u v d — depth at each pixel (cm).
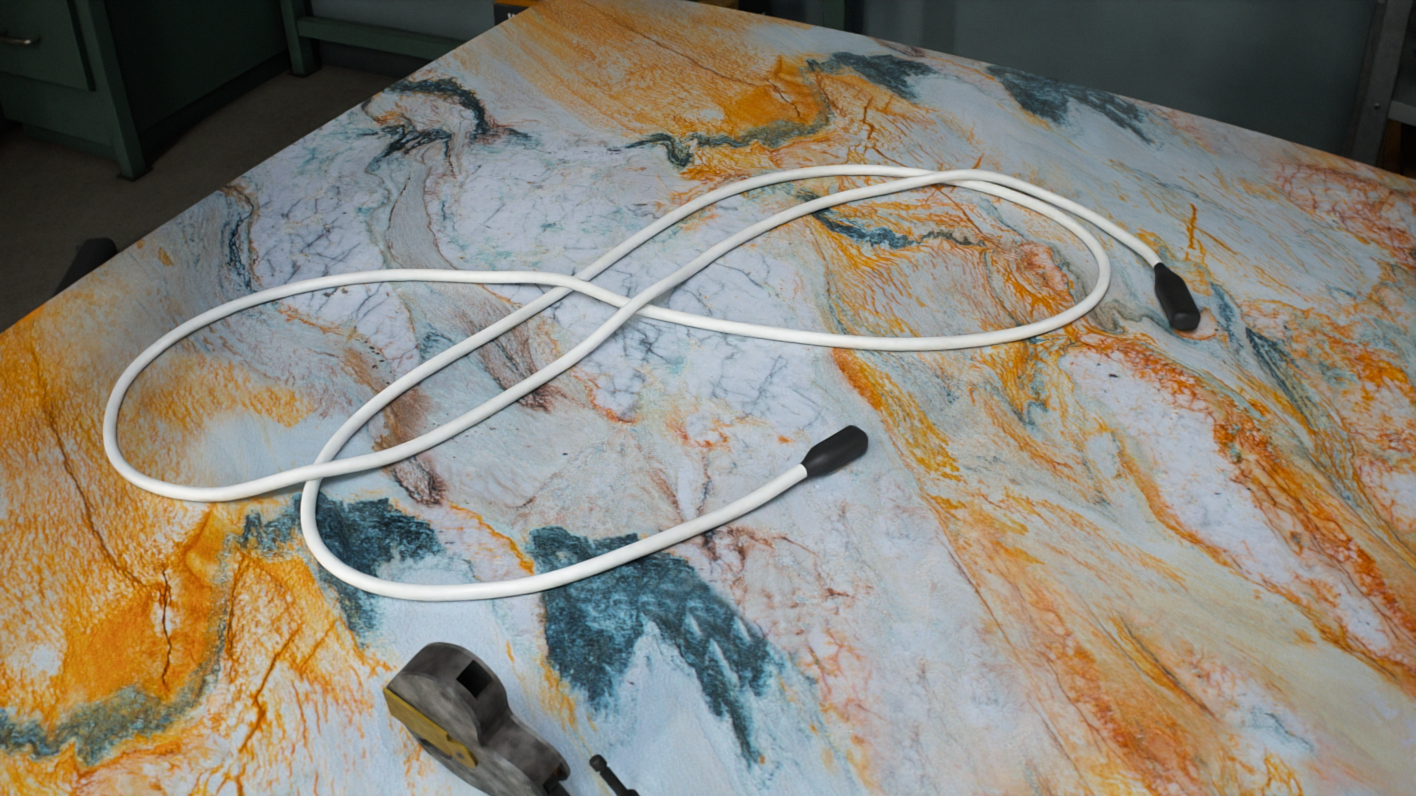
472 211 67.0
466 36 257.4
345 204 68.2
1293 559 45.2
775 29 85.6
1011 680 41.5
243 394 55.1
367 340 58.0
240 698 41.7
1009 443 51.0
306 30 271.0
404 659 43.0
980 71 79.6
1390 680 40.2
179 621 44.5
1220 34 179.4
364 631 44.1
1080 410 52.5
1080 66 195.0
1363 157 138.9
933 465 50.1
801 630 43.7
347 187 69.7
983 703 40.8
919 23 205.3
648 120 74.8
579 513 48.6
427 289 61.2
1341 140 178.2
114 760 39.4
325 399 54.6
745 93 77.4
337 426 53.1
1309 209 65.6
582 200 67.4
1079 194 66.8
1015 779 38.4
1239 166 69.4
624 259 62.7
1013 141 71.8
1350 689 40.1
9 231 230.6
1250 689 40.5
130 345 58.4
